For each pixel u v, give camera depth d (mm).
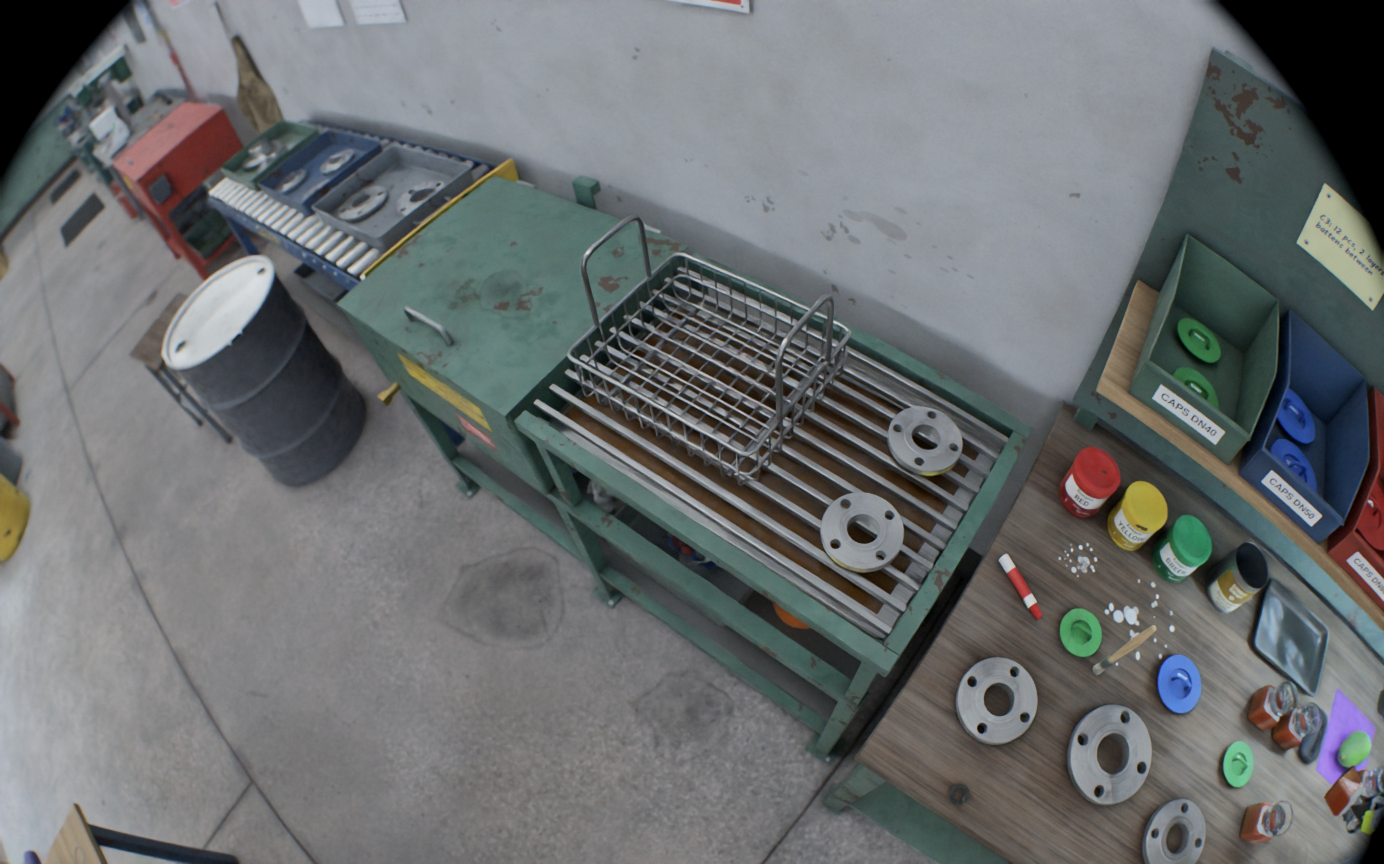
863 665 1038
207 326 1744
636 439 1166
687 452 1217
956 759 885
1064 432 1097
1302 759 755
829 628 985
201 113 2412
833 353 1065
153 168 2227
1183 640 901
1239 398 661
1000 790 855
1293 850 686
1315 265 505
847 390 1168
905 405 1148
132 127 2954
